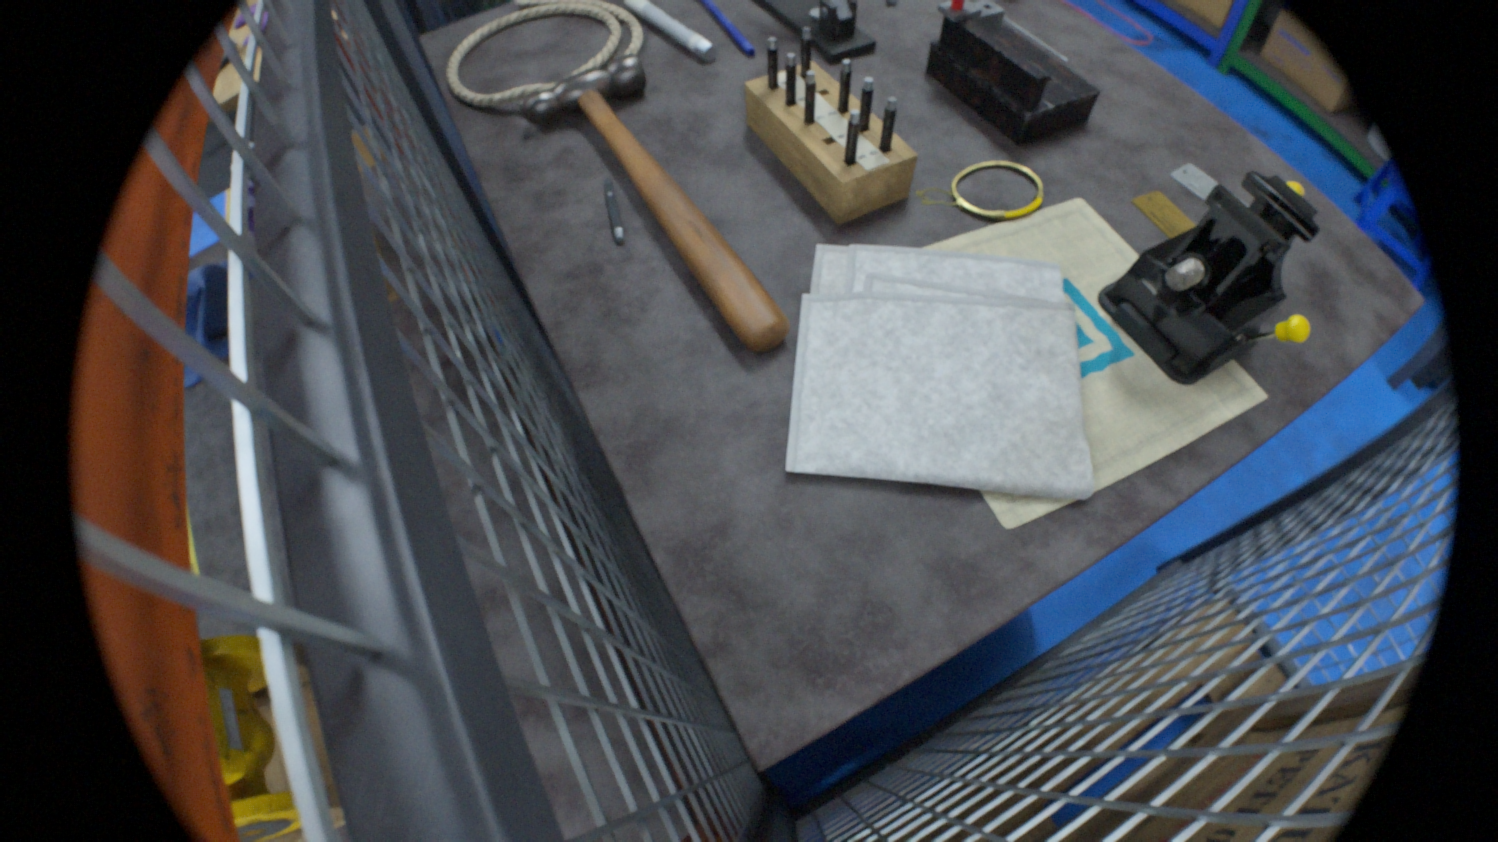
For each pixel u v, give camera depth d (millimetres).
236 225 138
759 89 430
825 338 362
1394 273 387
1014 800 930
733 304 356
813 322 368
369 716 109
